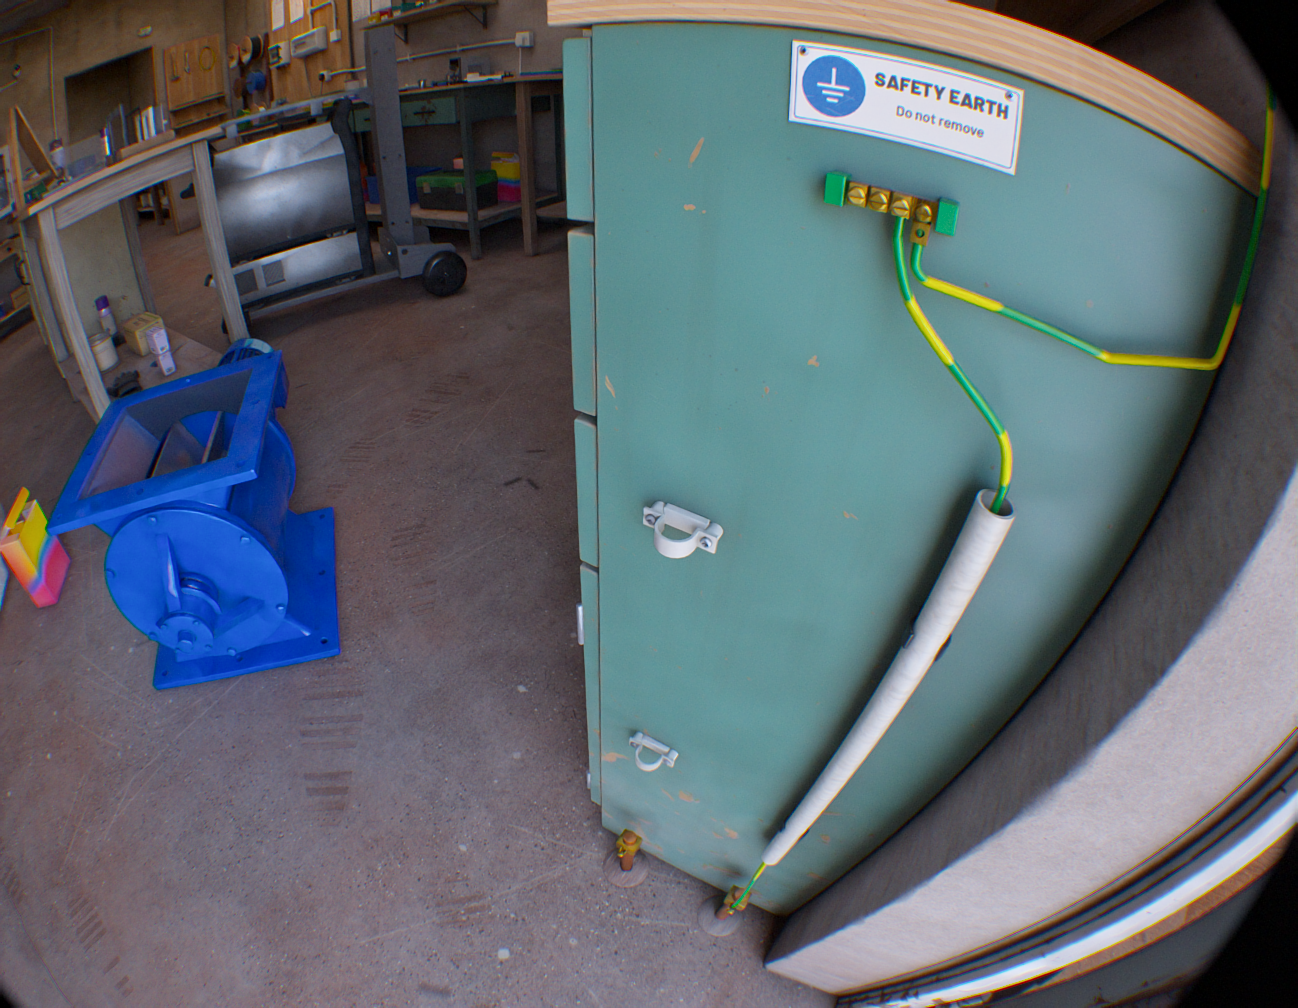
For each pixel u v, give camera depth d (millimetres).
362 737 864
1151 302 142
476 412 1614
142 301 2108
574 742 869
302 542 1159
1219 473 126
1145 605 166
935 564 262
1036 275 171
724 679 408
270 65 3493
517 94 2235
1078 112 125
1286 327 77
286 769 804
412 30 2884
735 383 279
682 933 625
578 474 384
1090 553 205
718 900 656
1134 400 164
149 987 434
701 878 680
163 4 2983
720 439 302
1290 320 74
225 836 691
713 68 199
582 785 811
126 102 5520
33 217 1010
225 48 3850
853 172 194
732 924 626
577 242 289
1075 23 286
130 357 1640
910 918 311
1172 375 147
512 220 3301
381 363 1874
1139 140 113
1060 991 211
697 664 416
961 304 196
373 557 1186
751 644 372
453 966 584
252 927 580
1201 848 121
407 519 1278
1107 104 113
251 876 647
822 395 255
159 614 824
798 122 195
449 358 1877
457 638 1029
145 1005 402
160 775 750
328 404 1681
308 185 1878
